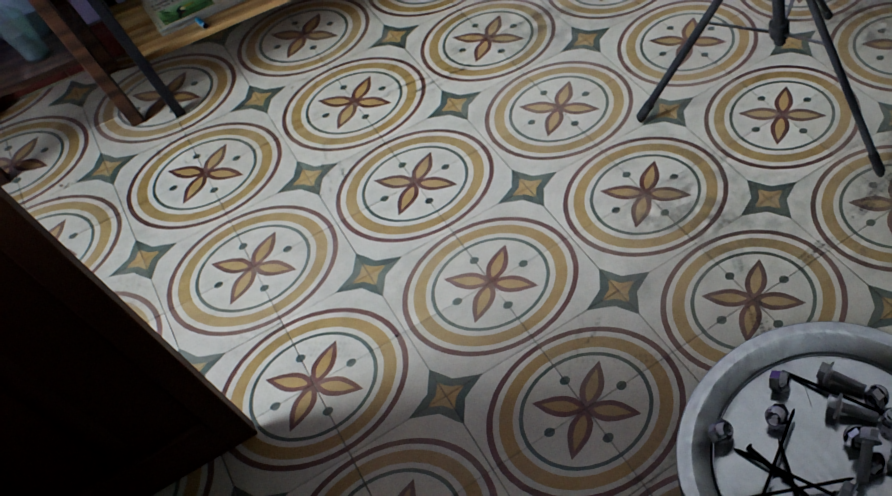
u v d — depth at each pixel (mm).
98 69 2102
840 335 900
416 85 2232
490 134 2085
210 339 1767
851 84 2075
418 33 2377
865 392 850
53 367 1291
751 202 1865
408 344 1712
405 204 1961
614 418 1563
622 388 1602
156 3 2245
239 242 1935
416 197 1972
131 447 1466
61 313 1247
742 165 1938
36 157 2193
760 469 830
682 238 1819
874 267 1723
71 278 1210
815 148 1950
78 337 1285
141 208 2035
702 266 1766
